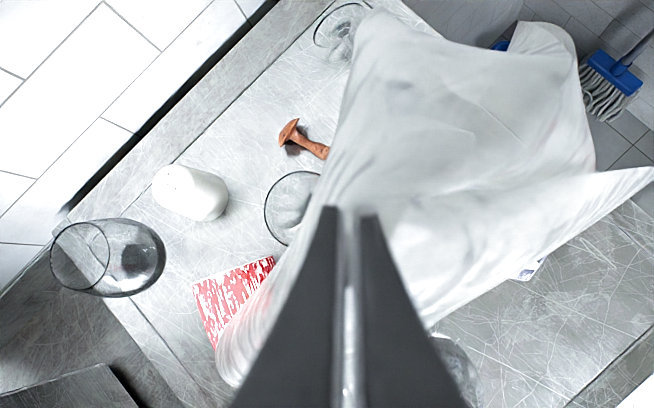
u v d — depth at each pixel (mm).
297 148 507
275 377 59
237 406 56
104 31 432
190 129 533
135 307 519
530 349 443
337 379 60
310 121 508
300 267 77
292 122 479
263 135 516
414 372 59
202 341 500
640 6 1107
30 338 715
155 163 535
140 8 442
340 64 510
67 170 537
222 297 410
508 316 449
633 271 435
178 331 506
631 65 1282
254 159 514
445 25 1089
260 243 502
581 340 436
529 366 441
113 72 477
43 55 406
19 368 712
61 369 699
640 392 1133
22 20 370
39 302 699
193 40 526
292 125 475
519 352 444
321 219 88
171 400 664
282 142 480
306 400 56
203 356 498
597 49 1341
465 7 1094
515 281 452
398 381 58
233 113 526
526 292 449
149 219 528
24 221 550
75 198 586
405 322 66
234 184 515
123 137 565
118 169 543
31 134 461
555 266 447
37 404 525
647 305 430
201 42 538
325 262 78
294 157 507
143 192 536
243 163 516
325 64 513
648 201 1409
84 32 418
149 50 490
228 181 517
